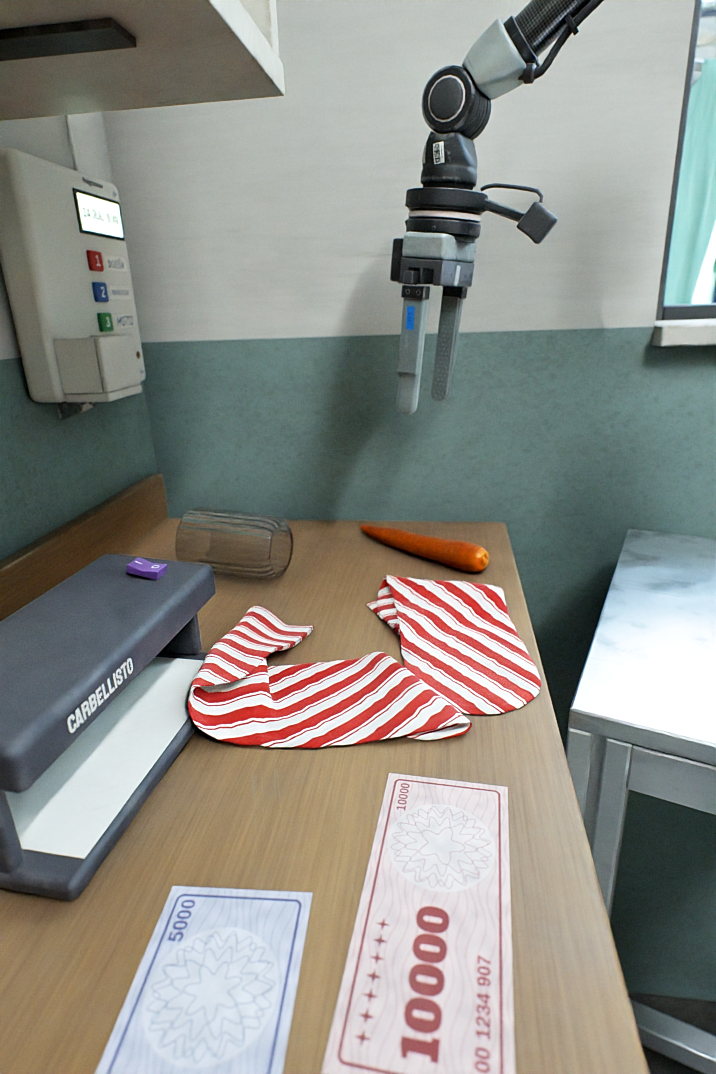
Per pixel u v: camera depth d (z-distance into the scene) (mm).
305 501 798
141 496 735
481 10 596
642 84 599
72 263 561
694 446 709
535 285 673
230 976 248
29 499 564
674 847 909
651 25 583
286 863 299
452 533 718
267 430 772
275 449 779
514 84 479
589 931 261
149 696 408
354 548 684
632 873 936
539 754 364
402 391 552
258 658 436
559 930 262
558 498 752
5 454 533
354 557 660
